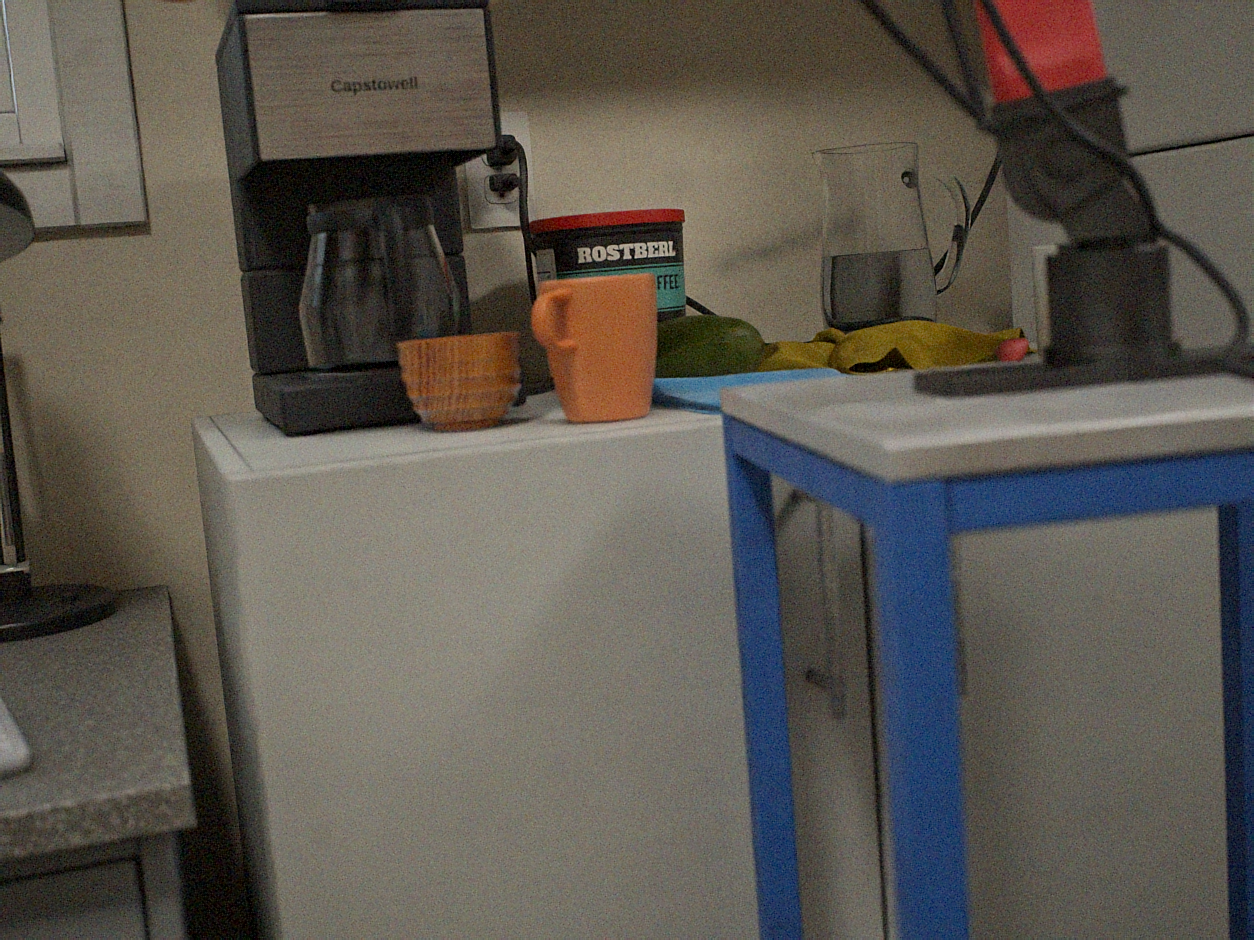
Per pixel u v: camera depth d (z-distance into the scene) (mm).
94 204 1352
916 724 582
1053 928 1083
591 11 1501
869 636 1014
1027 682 1056
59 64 1334
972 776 1048
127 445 1394
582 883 959
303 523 880
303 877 899
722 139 1559
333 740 897
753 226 1580
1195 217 1331
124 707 969
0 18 1390
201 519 1422
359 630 897
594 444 934
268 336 1233
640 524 949
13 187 1028
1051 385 725
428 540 905
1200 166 1317
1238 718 968
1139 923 1108
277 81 1057
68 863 810
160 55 1372
